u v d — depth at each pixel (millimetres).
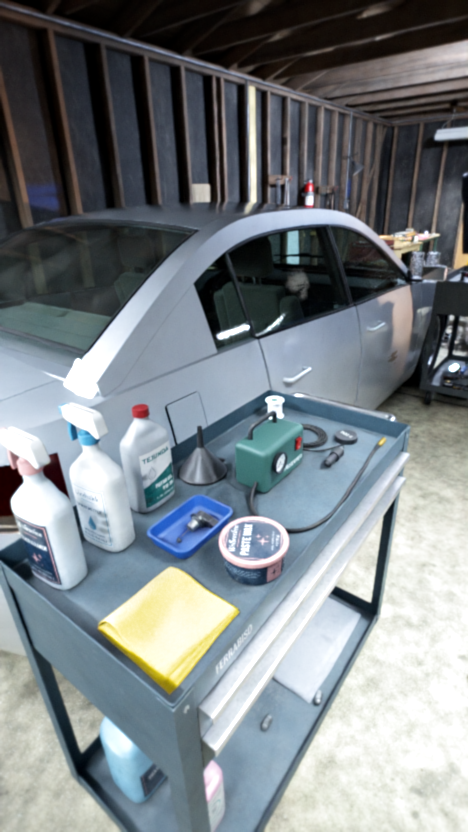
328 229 2102
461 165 6841
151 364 1236
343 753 1228
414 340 2989
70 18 2998
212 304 3649
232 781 1059
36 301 2455
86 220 1827
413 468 2503
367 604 1474
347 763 1206
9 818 1115
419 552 1914
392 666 1453
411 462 2559
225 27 3372
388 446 1152
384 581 1377
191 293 1369
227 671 624
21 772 1207
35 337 1259
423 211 7393
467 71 4474
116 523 800
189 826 653
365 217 7404
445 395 3393
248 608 708
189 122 3941
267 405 1400
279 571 760
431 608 1652
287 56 3750
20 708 1364
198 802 644
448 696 1359
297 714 1194
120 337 1194
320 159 5679
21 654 1235
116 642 655
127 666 625
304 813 1109
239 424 1290
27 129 2879
